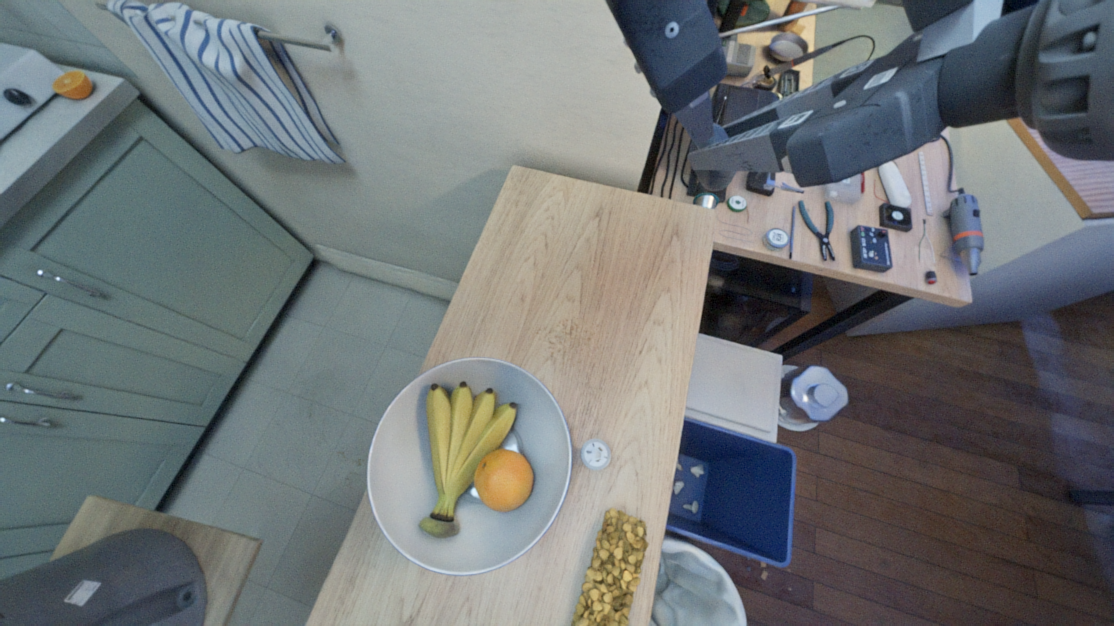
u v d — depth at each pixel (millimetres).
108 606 394
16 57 807
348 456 1406
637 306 624
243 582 480
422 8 545
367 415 1464
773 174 872
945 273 780
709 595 949
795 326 1567
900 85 190
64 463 1000
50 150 803
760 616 1190
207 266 1222
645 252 665
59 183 850
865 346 1526
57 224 870
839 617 1184
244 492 1366
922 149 912
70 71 851
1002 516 1280
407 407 496
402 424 496
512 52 565
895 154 201
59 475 996
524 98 631
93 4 728
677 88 187
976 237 747
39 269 856
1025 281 1131
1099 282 1198
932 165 892
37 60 825
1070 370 1469
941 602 1192
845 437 1392
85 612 378
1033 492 1306
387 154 878
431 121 742
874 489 1323
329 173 1030
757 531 961
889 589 1209
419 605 471
